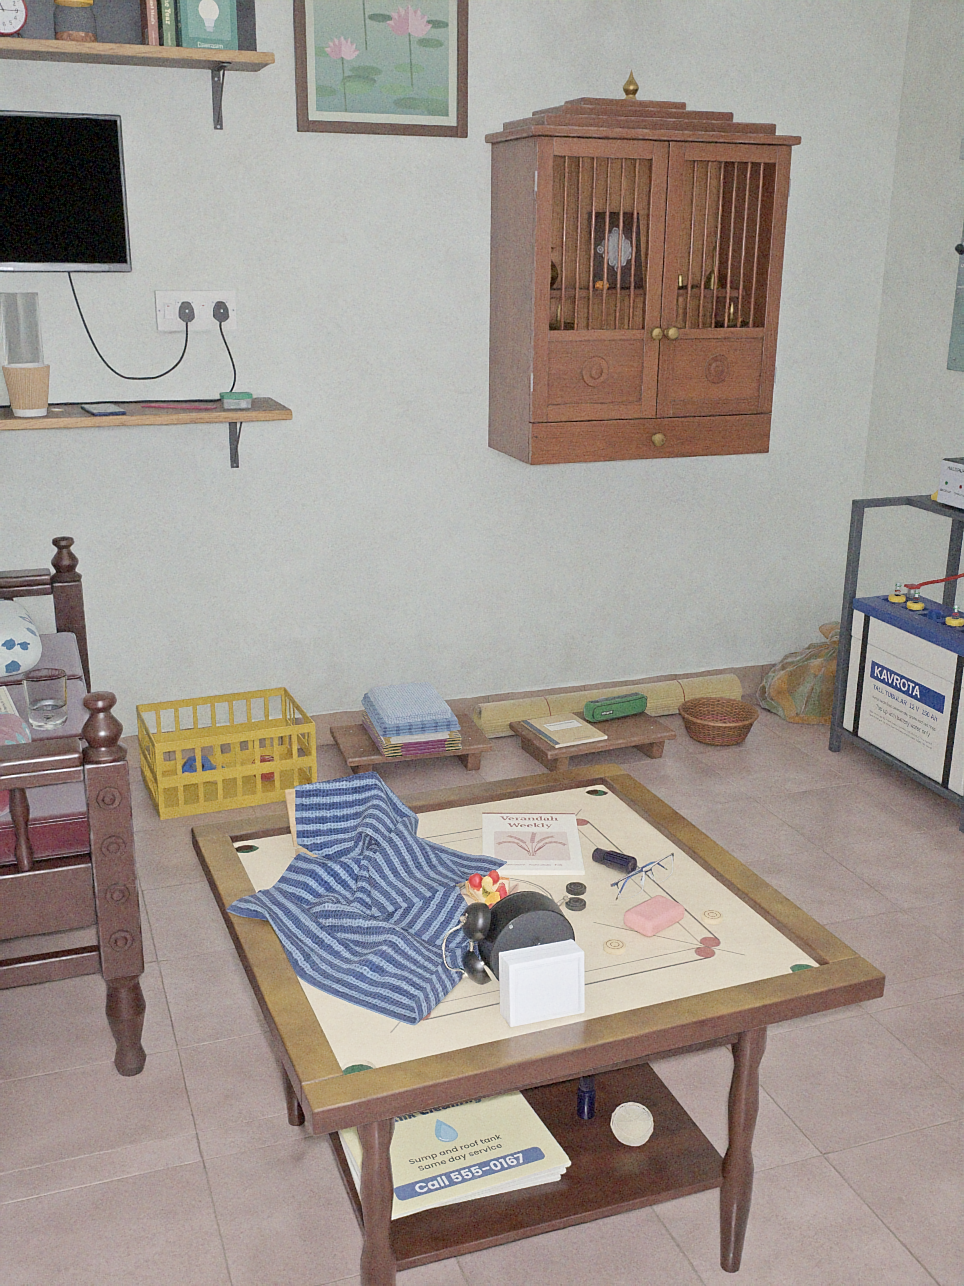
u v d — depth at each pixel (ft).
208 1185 6.477
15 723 7.439
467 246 11.192
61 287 10.187
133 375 10.561
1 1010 7.904
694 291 11.432
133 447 10.725
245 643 11.542
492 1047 4.829
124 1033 7.188
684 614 13.018
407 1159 5.829
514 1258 6.026
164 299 10.364
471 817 6.863
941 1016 7.945
